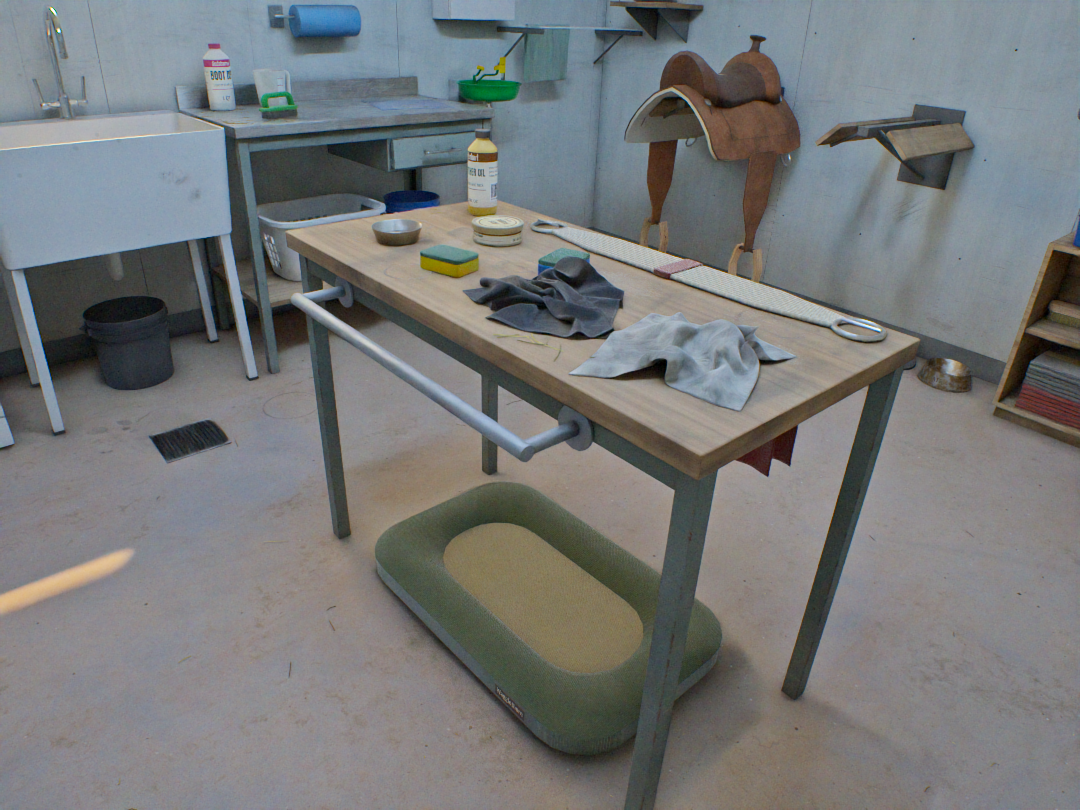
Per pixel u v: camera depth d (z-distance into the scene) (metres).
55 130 2.377
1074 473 2.318
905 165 2.733
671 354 0.952
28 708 1.415
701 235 3.805
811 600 1.398
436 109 2.836
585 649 1.540
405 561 1.708
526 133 3.819
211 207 2.352
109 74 2.517
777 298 1.243
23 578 1.739
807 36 3.065
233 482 2.130
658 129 3.242
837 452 2.391
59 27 2.177
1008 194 2.660
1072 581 1.853
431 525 1.835
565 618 1.617
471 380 2.765
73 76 2.448
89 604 1.675
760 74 3.064
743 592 1.793
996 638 1.672
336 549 1.886
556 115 3.902
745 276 3.668
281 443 2.328
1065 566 1.906
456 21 3.311
